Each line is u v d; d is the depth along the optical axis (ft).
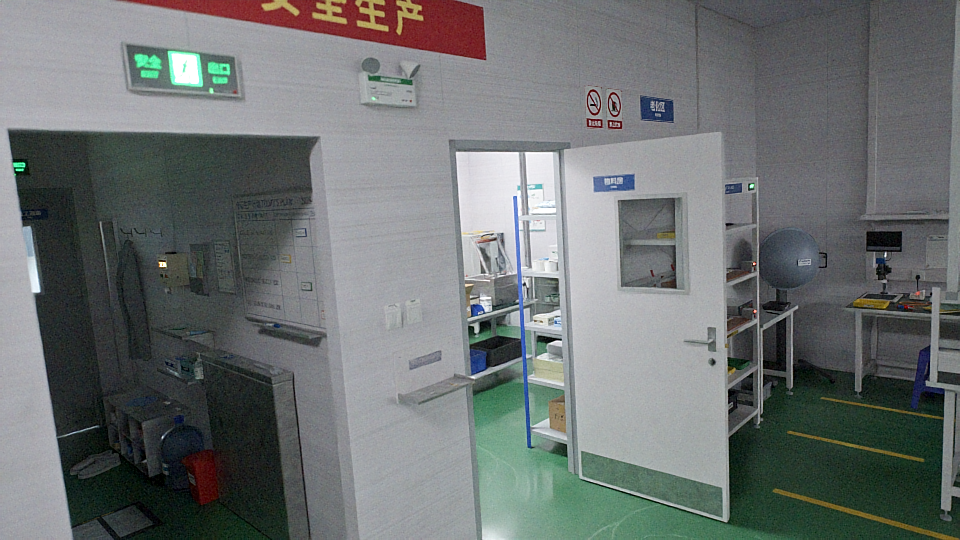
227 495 12.047
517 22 10.637
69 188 16.636
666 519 10.842
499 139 10.420
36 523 5.849
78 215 16.826
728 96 17.399
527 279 19.334
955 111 9.333
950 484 10.160
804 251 16.733
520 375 19.807
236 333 11.728
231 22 7.013
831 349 18.369
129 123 6.291
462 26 9.659
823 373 17.534
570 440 12.701
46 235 16.455
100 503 12.826
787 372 16.522
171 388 14.763
